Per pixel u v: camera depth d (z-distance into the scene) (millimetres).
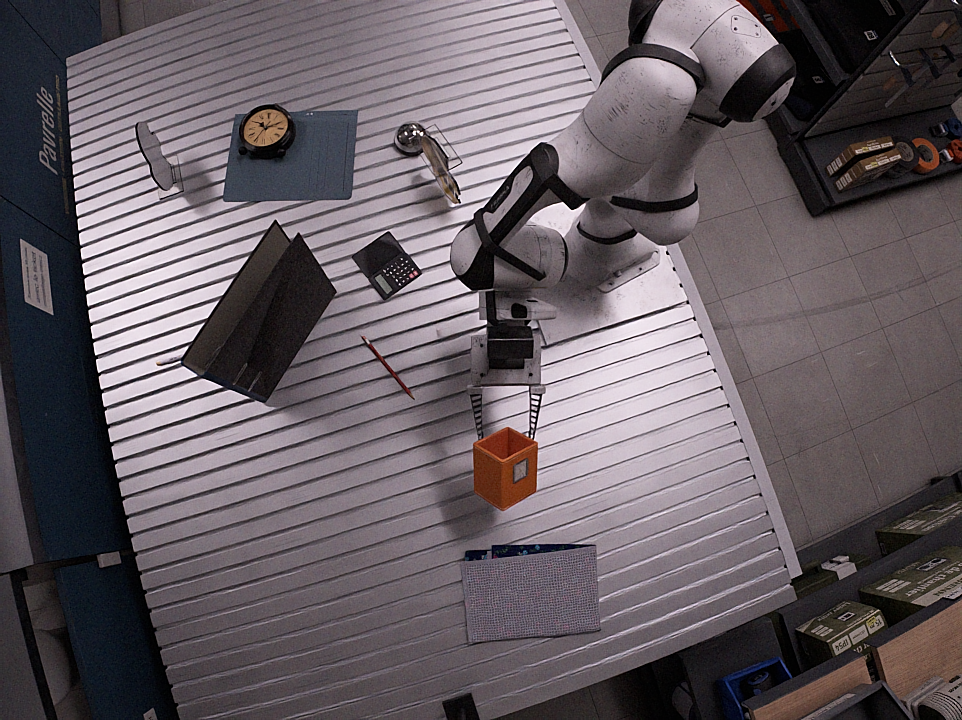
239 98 1386
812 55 2086
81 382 1386
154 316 1266
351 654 1128
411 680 1119
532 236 868
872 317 2080
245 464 1203
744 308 2077
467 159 1356
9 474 1020
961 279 2124
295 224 1316
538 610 1141
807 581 1673
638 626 1158
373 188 1337
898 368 2040
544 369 1256
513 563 1160
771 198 2173
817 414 2000
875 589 1332
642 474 1212
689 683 1341
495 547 1170
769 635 1356
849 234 2150
